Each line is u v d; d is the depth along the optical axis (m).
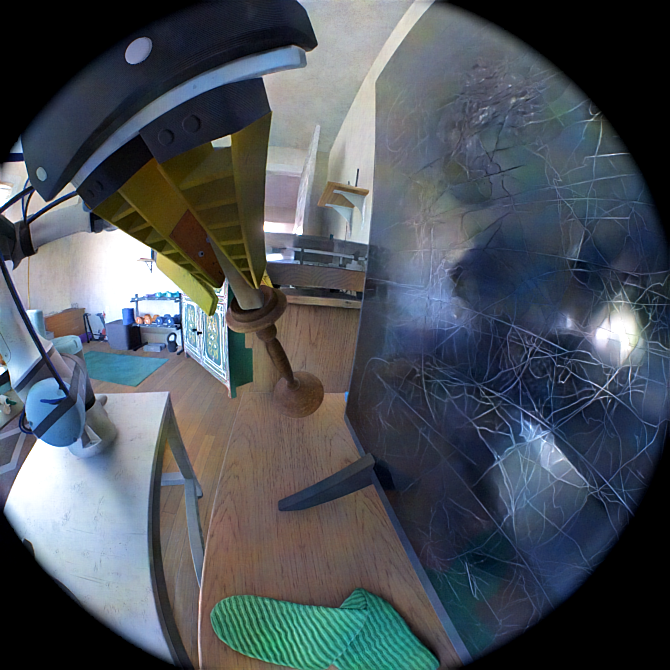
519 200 0.050
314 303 0.471
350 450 0.298
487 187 0.066
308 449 0.293
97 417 0.216
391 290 0.175
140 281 1.770
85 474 0.141
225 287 1.074
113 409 0.315
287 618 0.058
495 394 0.071
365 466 0.180
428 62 0.051
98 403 0.236
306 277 0.476
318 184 1.856
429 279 0.124
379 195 0.191
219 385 1.383
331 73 0.622
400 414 0.149
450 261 0.103
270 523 0.164
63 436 0.098
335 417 0.384
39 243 0.086
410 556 0.090
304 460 0.270
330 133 1.390
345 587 0.095
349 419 0.262
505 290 0.068
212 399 1.197
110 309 1.748
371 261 0.218
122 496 0.151
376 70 0.479
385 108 0.144
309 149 1.201
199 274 0.090
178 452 0.465
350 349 0.535
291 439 0.312
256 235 0.072
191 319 1.520
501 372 0.069
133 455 0.231
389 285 0.178
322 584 0.098
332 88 0.781
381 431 0.175
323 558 0.128
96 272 1.568
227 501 0.181
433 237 0.116
